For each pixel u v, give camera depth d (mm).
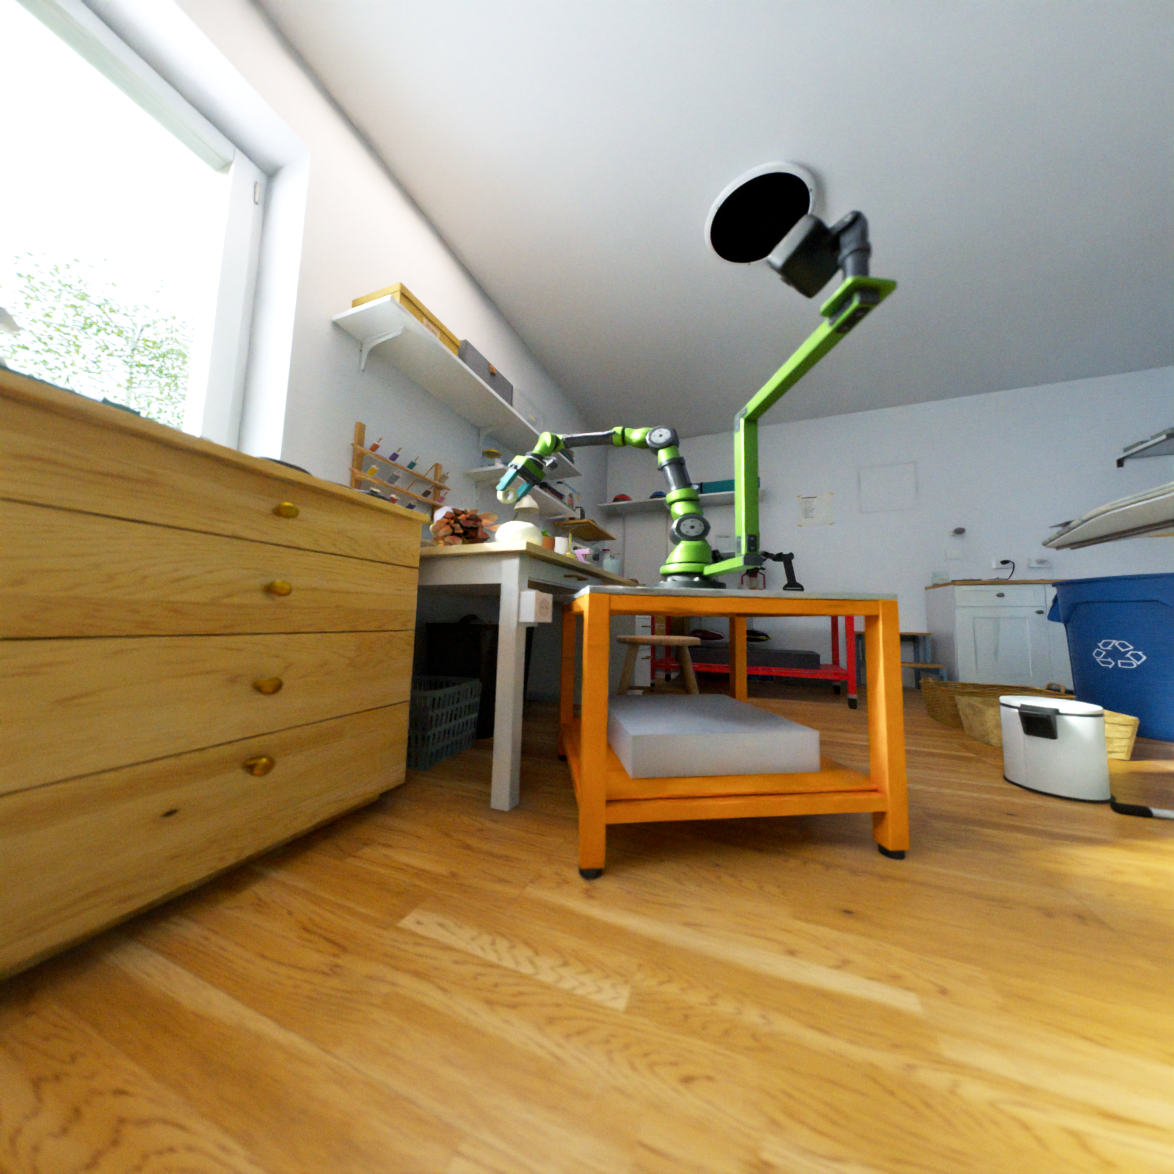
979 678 2173
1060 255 1633
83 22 830
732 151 1290
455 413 1659
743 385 2559
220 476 558
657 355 2283
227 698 563
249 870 626
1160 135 1231
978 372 2392
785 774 752
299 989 428
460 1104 329
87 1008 404
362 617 764
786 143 1266
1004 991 438
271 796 614
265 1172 287
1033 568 2437
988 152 1282
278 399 1053
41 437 416
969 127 1219
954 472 2625
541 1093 337
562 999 421
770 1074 354
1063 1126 320
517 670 868
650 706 972
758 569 2735
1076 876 643
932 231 1541
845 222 508
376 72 1116
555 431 2548
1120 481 2336
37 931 411
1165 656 1423
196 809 530
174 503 513
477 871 632
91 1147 299
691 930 518
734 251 1580
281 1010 405
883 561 2719
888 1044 381
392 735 826
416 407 1460
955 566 2575
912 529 2677
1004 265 1682
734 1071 356
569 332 2112
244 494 585
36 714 411
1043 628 2099
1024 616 2131
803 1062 364
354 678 747
